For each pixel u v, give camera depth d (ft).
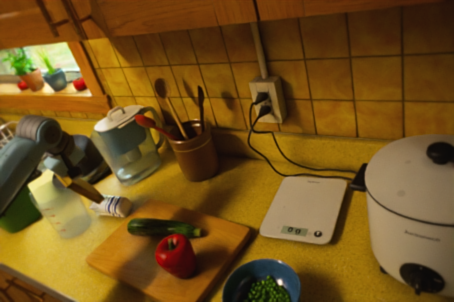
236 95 3.653
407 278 2.238
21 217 3.902
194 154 3.646
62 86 5.264
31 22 2.790
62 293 3.046
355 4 1.588
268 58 3.242
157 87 3.766
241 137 3.839
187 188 3.801
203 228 3.146
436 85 2.676
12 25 2.934
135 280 2.864
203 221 3.218
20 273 3.382
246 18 1.881
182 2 2.019
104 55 4.301
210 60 3.571
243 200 3.424
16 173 2.555
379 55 2.764
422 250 2.055
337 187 3.157
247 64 3.386
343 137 3.312
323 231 2.803
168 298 2.646
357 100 3.054
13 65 5.189
